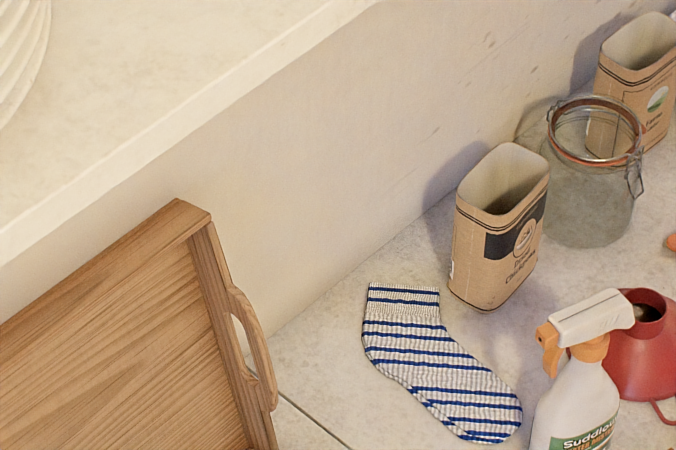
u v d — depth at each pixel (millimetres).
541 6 1819
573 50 1935
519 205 1680
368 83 1635
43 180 769
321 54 1545
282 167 1599
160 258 1495
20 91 771
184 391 1572
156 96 804
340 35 1552
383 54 1627
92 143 784
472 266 1738
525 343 1754
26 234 764
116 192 1423
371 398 1708
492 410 1690
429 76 1717
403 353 1734
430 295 1784
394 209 1815
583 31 1928
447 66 1734
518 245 1729
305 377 1724
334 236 1747
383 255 1829
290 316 1768
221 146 1504
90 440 1507
